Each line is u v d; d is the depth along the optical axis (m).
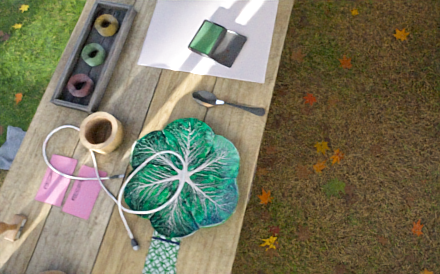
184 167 0.706
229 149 0.700
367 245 1.323
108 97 0.805
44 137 0.786
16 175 0.761
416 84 1.518
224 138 0.707
